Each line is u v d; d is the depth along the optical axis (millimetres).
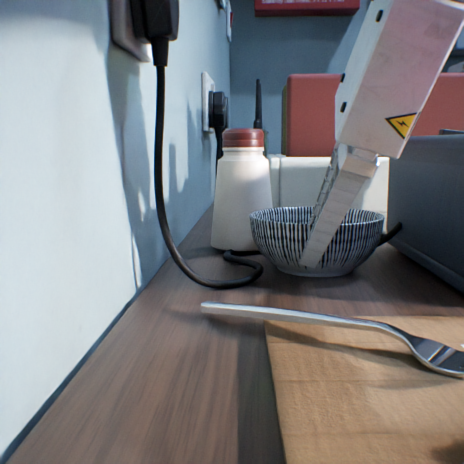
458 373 224
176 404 213
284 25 1550
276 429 194
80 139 262
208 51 915
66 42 243
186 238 587
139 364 252
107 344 277
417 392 212
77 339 259
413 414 195
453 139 363
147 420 201
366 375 228
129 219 362
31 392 207
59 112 235
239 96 1586
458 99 578
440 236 384
